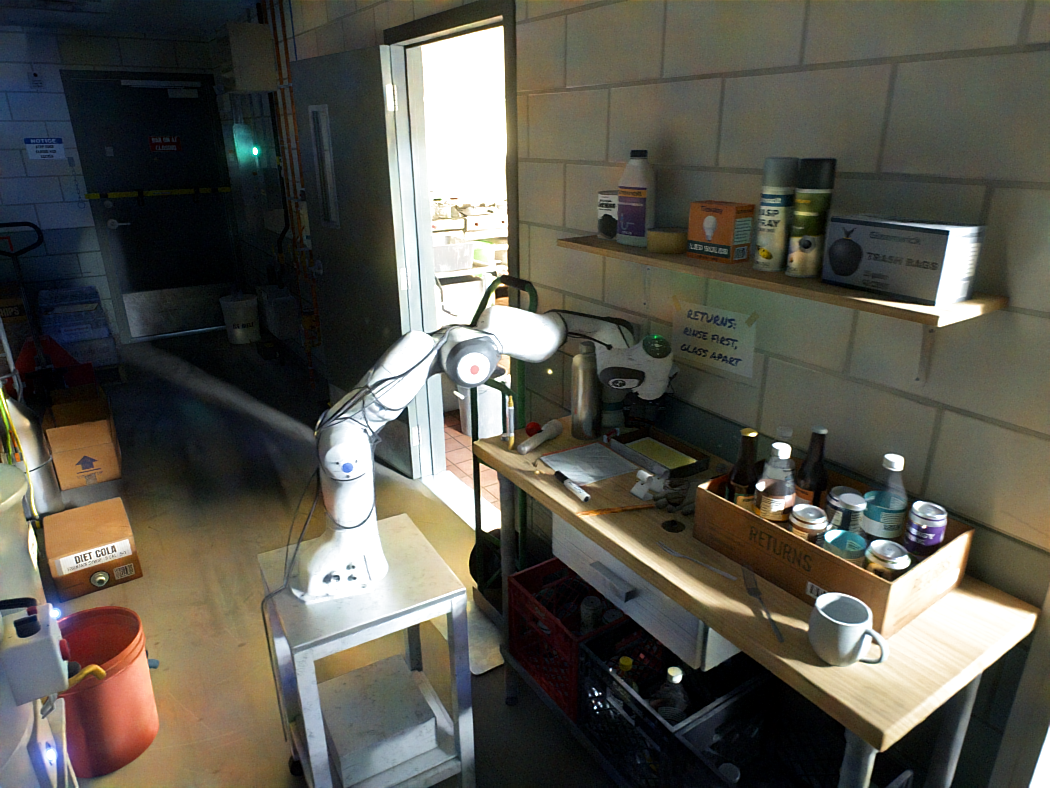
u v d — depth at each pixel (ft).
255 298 19.491
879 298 3.800
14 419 10.027
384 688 5.977
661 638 4.509
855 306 3.807
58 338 15.780
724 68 5.066
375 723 5.624
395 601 5.023
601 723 5.621
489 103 23.695
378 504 11.035
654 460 5.687
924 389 4.315
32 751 4.324
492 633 8.137
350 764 5.389
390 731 5.548
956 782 4.679
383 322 11.187
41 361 14.826
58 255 18.276
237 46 13.152
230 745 6.714
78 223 18.309
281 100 14.261
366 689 5.969
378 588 5.169
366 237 10.930
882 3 4.058
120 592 8.981
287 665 5.923
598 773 6.377
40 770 4.386
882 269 3.824
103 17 15.147
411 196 10.270
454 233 21.750
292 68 11.414
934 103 3.933
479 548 8.374
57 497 10.729
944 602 4.022
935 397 4.267
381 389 4.787
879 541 3.881
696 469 5.530
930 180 4.040
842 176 4.485
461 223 21.663
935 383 4.250
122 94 18.208
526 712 7.056
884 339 4.467
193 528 10.422
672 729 4.813
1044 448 3.825
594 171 6.514
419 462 11.719
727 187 5.263
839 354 4.756
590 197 6.639
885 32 4.077
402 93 9.755
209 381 16.622
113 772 6.443
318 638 4.664
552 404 7.961
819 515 4.161
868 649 3.667
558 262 7.294
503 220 22.353
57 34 16.963
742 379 5.527
